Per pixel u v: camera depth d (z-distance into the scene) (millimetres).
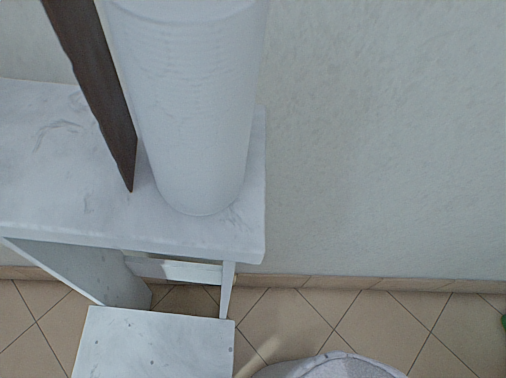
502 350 659
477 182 333
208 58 85
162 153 126
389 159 301
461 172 318
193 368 378
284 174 327
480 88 227
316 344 651
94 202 167
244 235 162
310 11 182
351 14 183
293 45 201
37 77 226
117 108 146
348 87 229
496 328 679
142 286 594
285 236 468
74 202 167
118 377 371
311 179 334
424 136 272
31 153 180
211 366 380
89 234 161
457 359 648
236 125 116
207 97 97
